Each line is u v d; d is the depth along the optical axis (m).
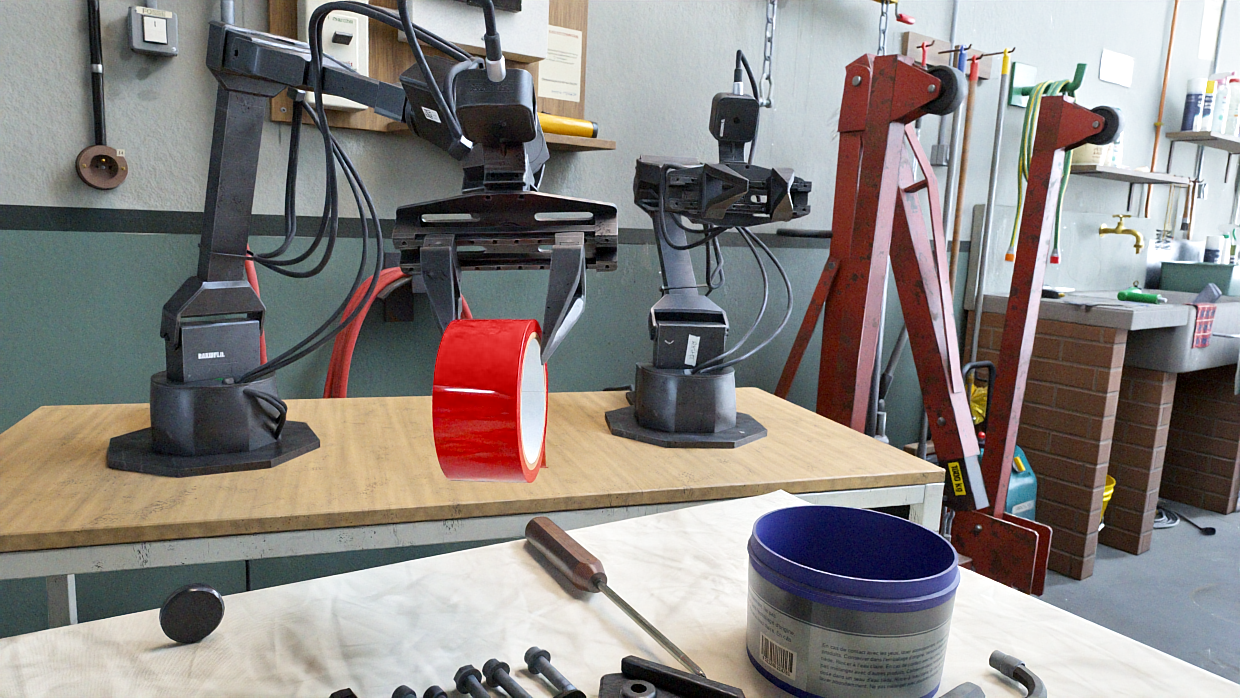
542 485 0.841
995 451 2.182
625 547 0.705
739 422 1.107
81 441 0.917
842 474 0.925
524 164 0.555
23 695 0.460
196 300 0.853
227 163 0.829
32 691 0.464
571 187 1.869
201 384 0.856
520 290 1.833
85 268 1.353
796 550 0.587
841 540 0.589
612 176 1.929
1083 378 2.547
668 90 1.984
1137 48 3.299
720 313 1.101
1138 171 3.097
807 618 0.481
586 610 0.589
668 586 0.634
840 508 0.587
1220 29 3.693
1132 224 3.422
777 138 2.220
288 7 1.452
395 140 1.618
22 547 0.668
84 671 0.486
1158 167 3.572
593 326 1.963
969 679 0.522
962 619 0.602
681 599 0.613
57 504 0.729
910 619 0.470
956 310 2.842
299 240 1.542
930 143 2.612
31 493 0.753
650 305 2.054
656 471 0.905
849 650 0.473
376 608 0.578
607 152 1.910
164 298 1.427
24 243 1.301
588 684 0.497
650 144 1.978
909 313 1.987
